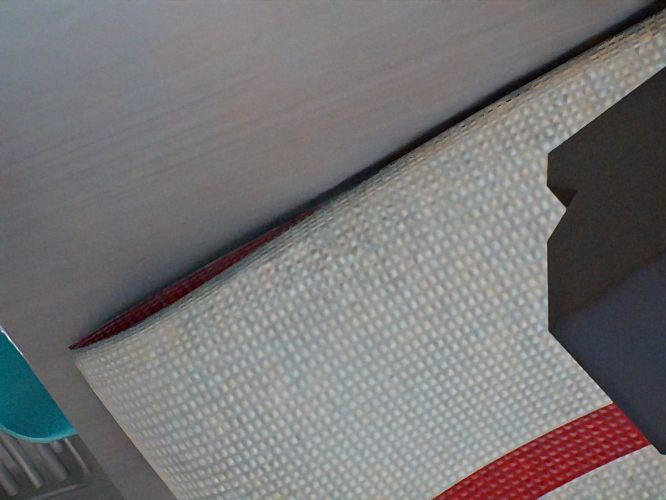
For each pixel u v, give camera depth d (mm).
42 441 602
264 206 280
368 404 279
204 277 288
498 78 259
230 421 283
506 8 253
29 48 276
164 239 288
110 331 299
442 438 281
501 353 272
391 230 267
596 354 67
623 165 72
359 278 271
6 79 280
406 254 268
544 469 284
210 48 268
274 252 274
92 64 274
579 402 276
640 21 249
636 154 72
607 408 276
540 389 275
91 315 300
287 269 274
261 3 262
